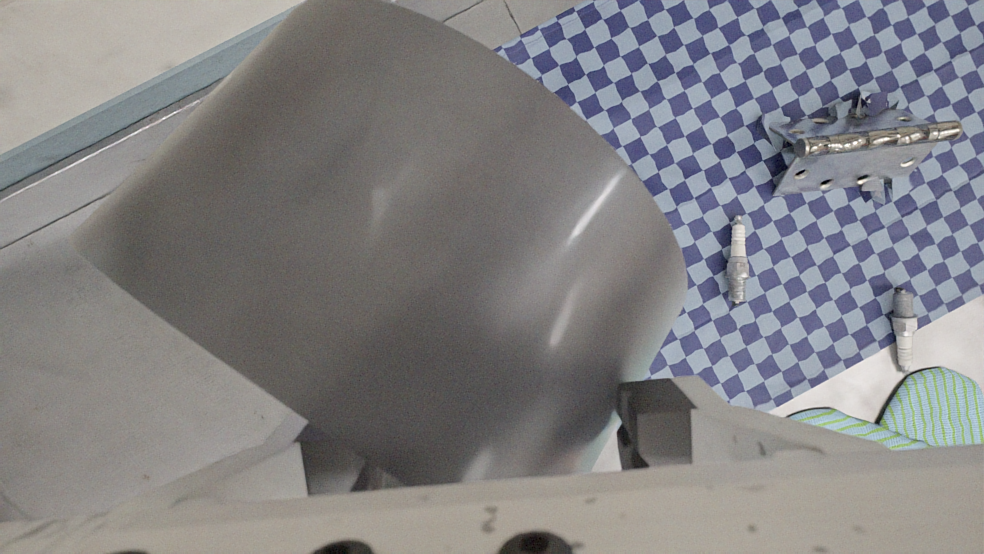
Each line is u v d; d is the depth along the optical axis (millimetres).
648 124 475
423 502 52
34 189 393
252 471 81
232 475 78
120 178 442
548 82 471
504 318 81
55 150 375
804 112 481
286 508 53
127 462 463
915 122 455
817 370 487
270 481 83
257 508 54
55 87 322
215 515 53
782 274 483
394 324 76
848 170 463
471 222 81
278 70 92
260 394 466
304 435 91
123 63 332
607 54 472
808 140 425
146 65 345
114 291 459
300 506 53
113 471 462
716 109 478
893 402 487
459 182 81
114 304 459
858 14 481
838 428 481
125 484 463
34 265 456
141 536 50
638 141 475
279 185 80
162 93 374
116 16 294
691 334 481
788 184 468
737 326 483
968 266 491
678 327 480
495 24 468
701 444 86
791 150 482
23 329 456
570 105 472
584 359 90
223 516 53
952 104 487
